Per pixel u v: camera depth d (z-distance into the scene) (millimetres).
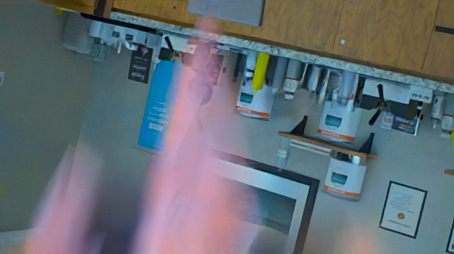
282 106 5473
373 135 5154
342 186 4988
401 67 4287
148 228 80
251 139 5575
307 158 5370
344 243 110
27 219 5998
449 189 4916
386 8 4340
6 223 5812
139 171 6009
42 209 97
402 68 4334
